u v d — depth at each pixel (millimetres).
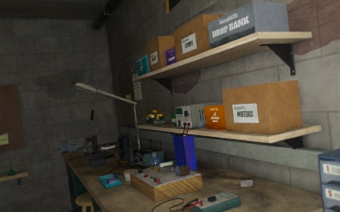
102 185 1562
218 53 1150
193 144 1670
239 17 1033
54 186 3218
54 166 3224
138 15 2527
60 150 2952
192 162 1666
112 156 2399
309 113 1085
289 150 1143
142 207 1160
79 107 3364
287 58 1115
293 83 1032
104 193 1412
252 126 1046
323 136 1044
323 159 869
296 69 1114
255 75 1319
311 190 1118
